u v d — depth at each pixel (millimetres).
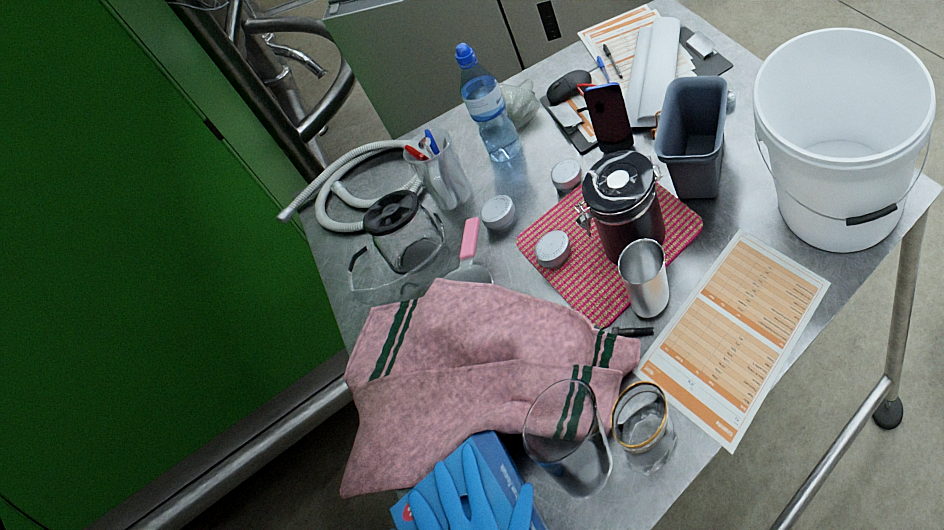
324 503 1607
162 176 1159
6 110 981
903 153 923
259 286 1359
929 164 2483
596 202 969
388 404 870
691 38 1548
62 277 1111
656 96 1342
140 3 1211
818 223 1030
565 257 1051
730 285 1031
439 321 916
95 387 1212
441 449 823
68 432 1206
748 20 3277
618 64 1481
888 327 1953
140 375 1261
